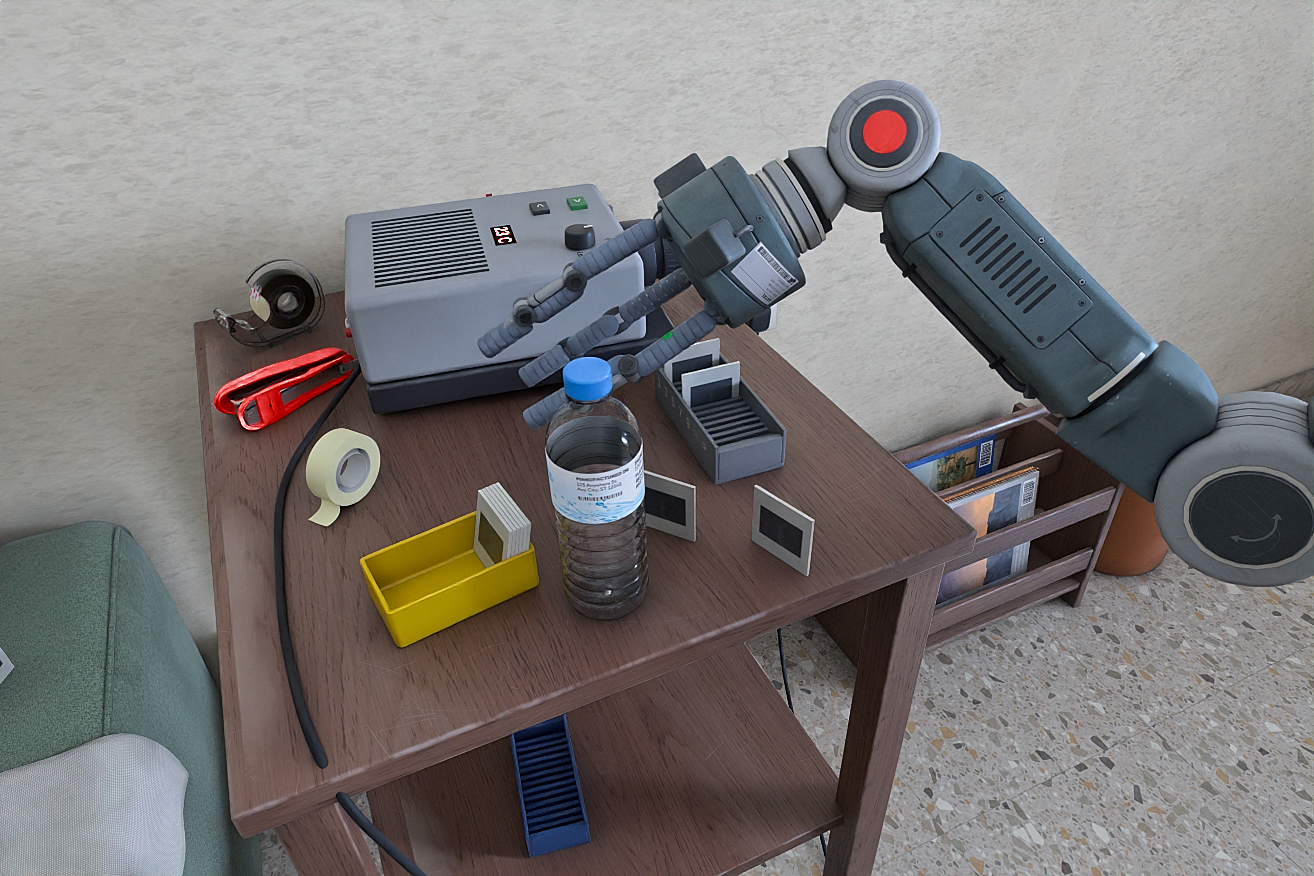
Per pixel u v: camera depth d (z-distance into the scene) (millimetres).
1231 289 1712
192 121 824
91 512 989
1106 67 1265
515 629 563
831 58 1070
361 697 525
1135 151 1386
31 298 848
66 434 931
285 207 900
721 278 554
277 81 835
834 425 727
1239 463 497
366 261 731
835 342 1336
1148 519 1533
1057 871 1206
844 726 1399
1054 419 1699
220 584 603
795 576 593
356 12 832
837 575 592
